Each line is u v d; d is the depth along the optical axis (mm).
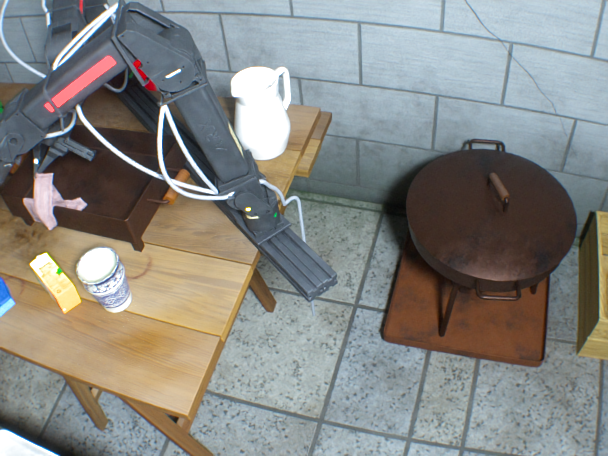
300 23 1585
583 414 1473
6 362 1704
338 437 1508
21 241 1069
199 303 951
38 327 932
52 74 711
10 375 1671
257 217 956
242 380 1644
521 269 1321
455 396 1562
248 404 1594
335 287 1843
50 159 939
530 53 1441
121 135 1120
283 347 1711
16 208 1035
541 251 1341
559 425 1462
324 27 1575
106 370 872
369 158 1915
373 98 1722
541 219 1394
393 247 1934
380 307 1784
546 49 1418
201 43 1732
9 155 736
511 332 1641
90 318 941
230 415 1571
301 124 1237
